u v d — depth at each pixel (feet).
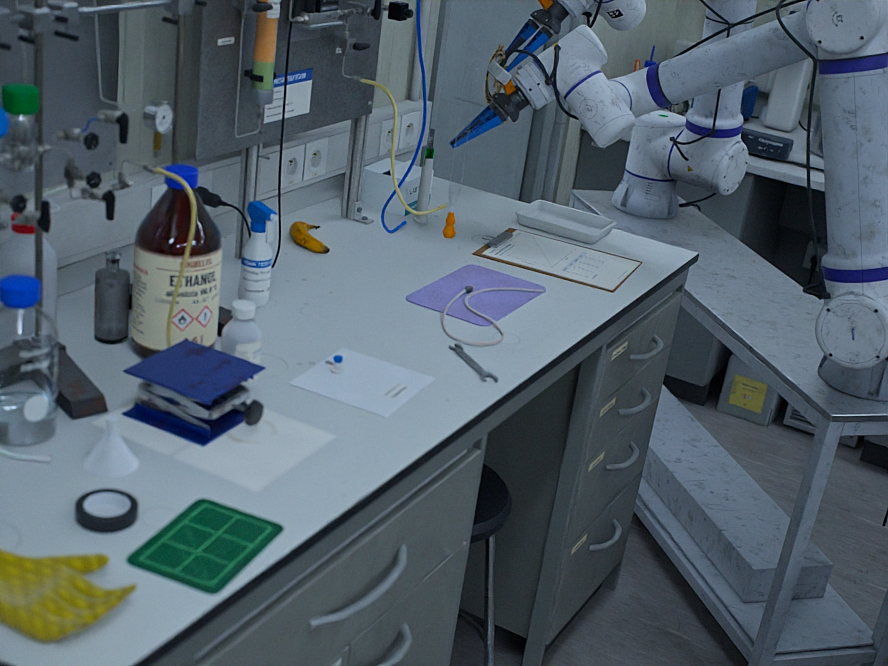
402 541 6.344
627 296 8.470
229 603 4.923
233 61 7.384
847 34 7.683
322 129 9.074
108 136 7.325
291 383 6.635
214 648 5.095
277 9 7.297
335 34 8.225
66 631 4.466
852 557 11.765
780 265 15.546
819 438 8.633
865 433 8.658
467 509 7.010
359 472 5.893
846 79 7.808
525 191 13.742
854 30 7.653
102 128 7.261
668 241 11.525
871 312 8.057
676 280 9.357
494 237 9.177
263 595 5.246
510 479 9.102
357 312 7.637
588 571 9.759
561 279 8.610
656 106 9.187
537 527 9.110
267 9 7.116
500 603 9.497
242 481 5.684
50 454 5.692
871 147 7.887
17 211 5.648
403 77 10.090
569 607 9.601
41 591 4.664
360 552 5.943
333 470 5.880
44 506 5.304
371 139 9.620
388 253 8.652
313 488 5.711
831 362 8.968
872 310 8.050
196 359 6.206
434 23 10.252
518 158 13.501
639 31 14.443
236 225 8.614
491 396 6.809
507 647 9.877
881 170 7.939
